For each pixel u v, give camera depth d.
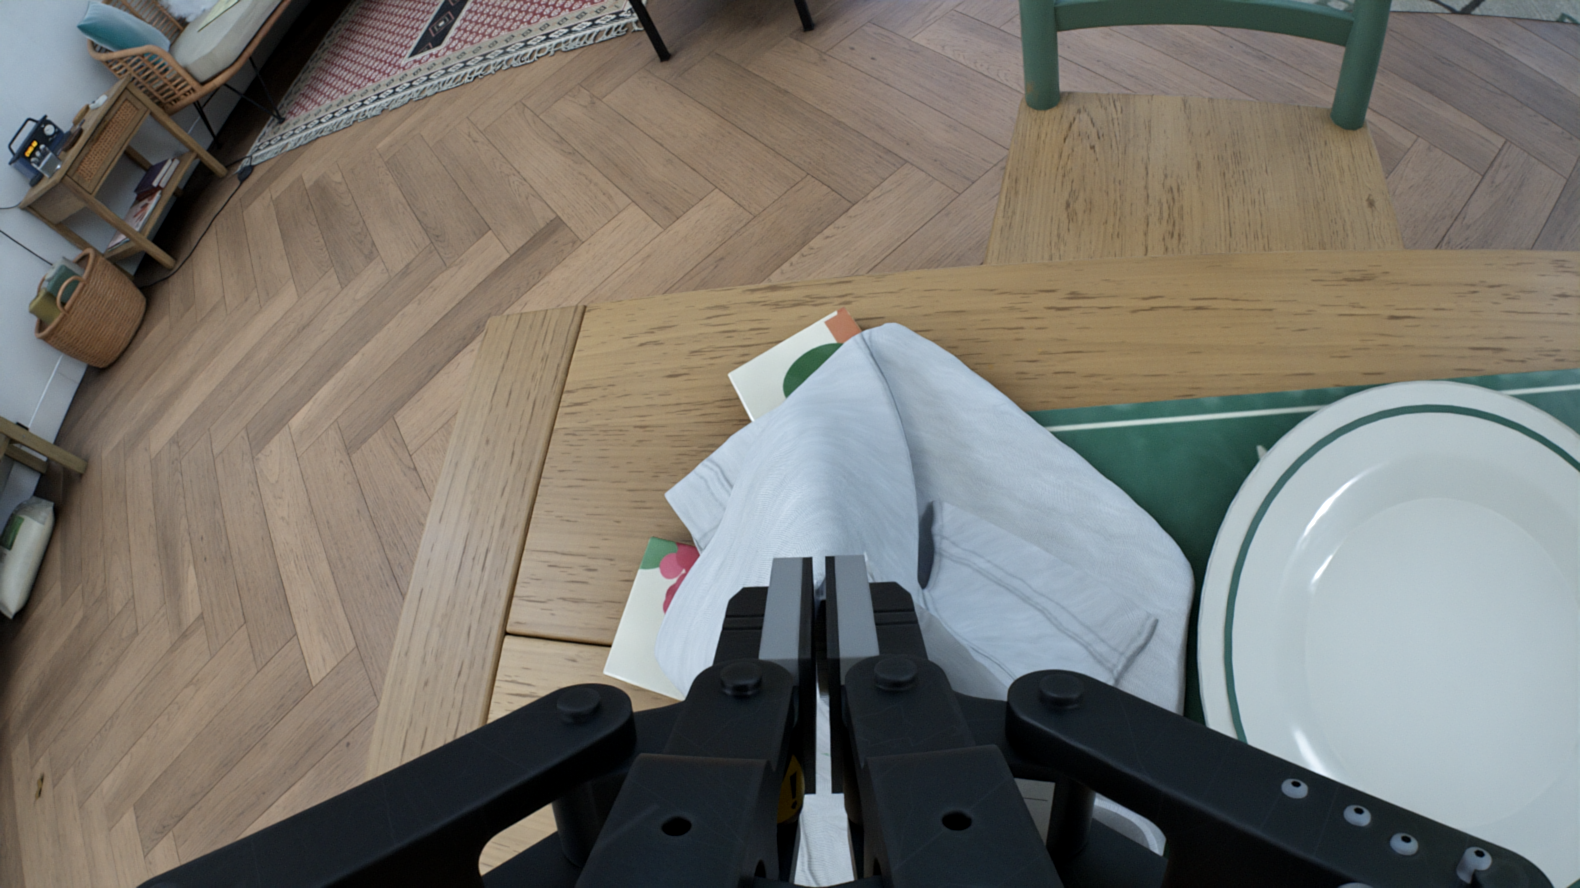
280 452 1.636
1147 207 0.657
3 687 1.733
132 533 1.751
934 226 1.299
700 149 1.592
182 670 1.447
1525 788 0.166
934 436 0.285
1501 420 0.207
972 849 0.052
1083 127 0.722
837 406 0.263
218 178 2.614
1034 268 0.324
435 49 2.328
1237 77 1.238
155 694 1.448
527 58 2.051
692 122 1.647
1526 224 0.923
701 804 0.059
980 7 1.536
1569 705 0.169
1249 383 0.270
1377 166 0.593
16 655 1.768
